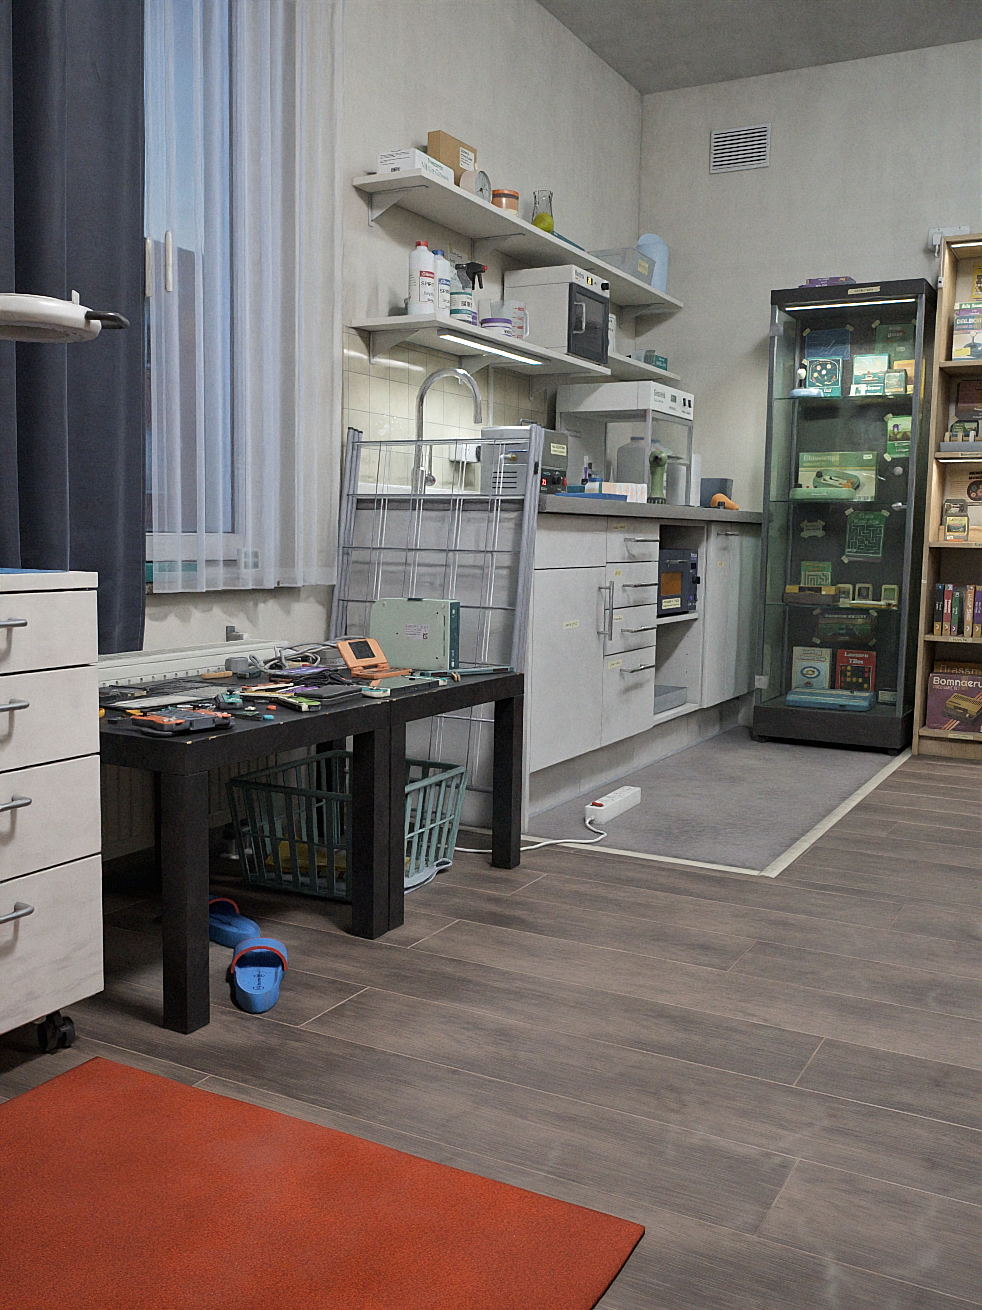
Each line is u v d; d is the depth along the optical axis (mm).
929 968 2166
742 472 4842
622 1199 1396
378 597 3185
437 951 2207
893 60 4442
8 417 2168
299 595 3135
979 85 4312
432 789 2626
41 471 2251
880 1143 1536
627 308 4845
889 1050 1816
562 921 2390
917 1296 1227
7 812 1607
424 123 3506
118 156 2376
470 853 2883
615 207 4745
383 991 2012
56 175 2190
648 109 4900
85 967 1747
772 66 4587
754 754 4258
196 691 2302
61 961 1706
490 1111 1602
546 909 2465
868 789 3687
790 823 3242
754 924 2393
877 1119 1600
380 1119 1575
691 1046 1817
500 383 3996
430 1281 1228
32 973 1662
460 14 3639
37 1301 1185
